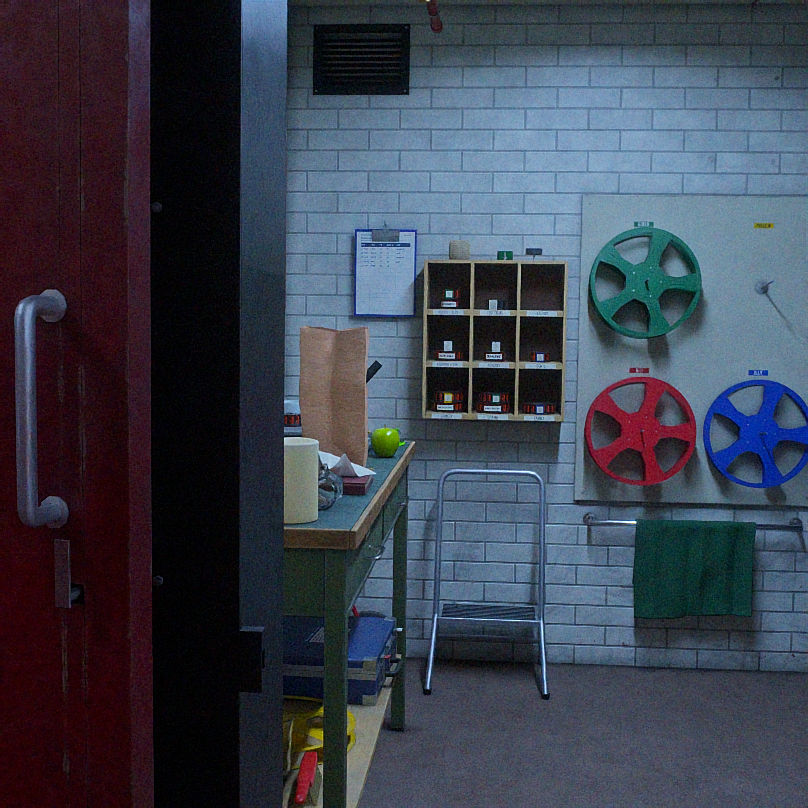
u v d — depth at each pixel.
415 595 4.159
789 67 3.888
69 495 1.076
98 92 1.035
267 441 1.395
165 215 1.232
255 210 1.299
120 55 1.027
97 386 1.059
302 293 4.103
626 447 3.909
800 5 3.867
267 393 1.389
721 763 3.227
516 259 4.025
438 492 3.975
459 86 3.993
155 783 1.288
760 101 3.906
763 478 3.951
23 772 1.114
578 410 4.030
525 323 4.035
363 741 2.721
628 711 3.646
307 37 4.025
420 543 4.141
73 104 1.043
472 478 4.104
